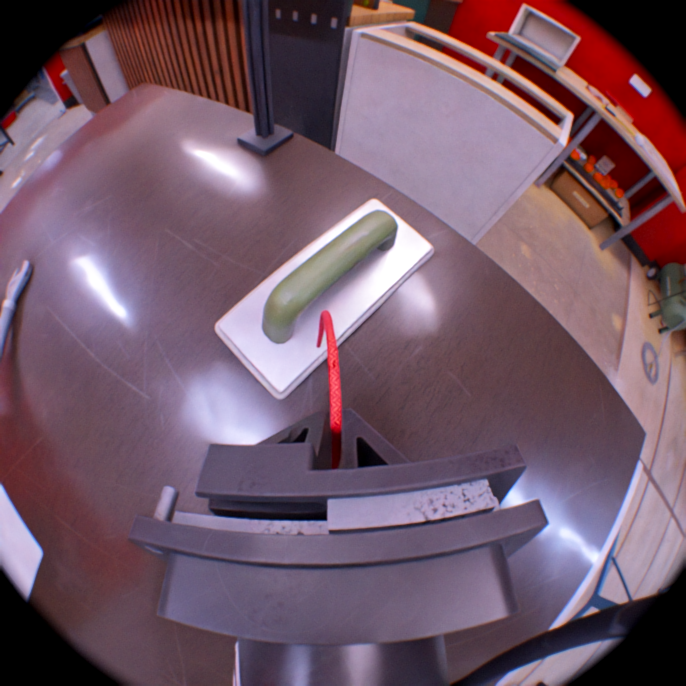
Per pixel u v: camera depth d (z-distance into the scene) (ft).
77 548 0.630
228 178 1.077
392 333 0.978
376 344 0.963
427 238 1.093
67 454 0.730
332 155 1.161
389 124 2.294
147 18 1.685
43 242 0.914
